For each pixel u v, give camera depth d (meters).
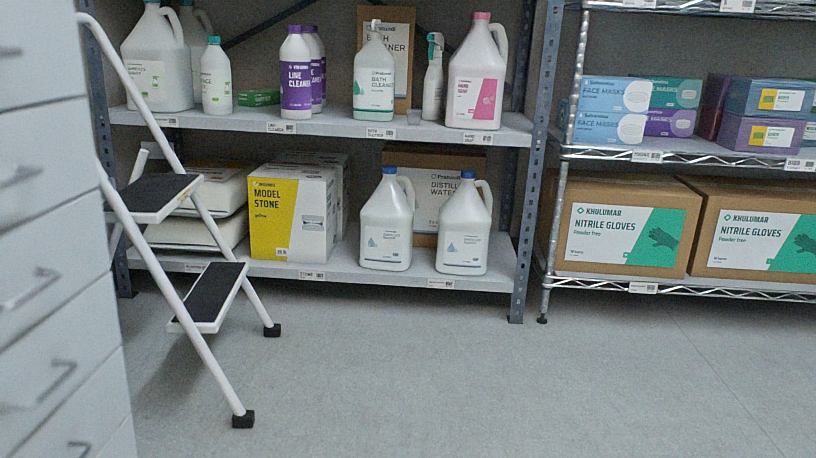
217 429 1.214
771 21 1.850
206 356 1.168
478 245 1.669
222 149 2.082
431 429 1.247
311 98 1.600
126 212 1.075
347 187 1.980
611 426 1.285
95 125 1.640
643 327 1.731
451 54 1.904
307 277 1.699
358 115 1.624
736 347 1.644
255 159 2.089
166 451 1.146
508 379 1.439
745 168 2.014
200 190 1.693
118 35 1.730
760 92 1.495
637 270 1.680
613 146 1.543
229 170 1.846
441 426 1.258
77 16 1.182
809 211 1.617
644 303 1.888
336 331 1.623
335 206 1.828
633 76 1.714
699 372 1.511
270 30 1.934
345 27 1.920
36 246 0.703
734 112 1.559
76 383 0.804
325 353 1.512
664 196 1.600
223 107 1.595
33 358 0.710
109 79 1.697
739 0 1.389
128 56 1.538
